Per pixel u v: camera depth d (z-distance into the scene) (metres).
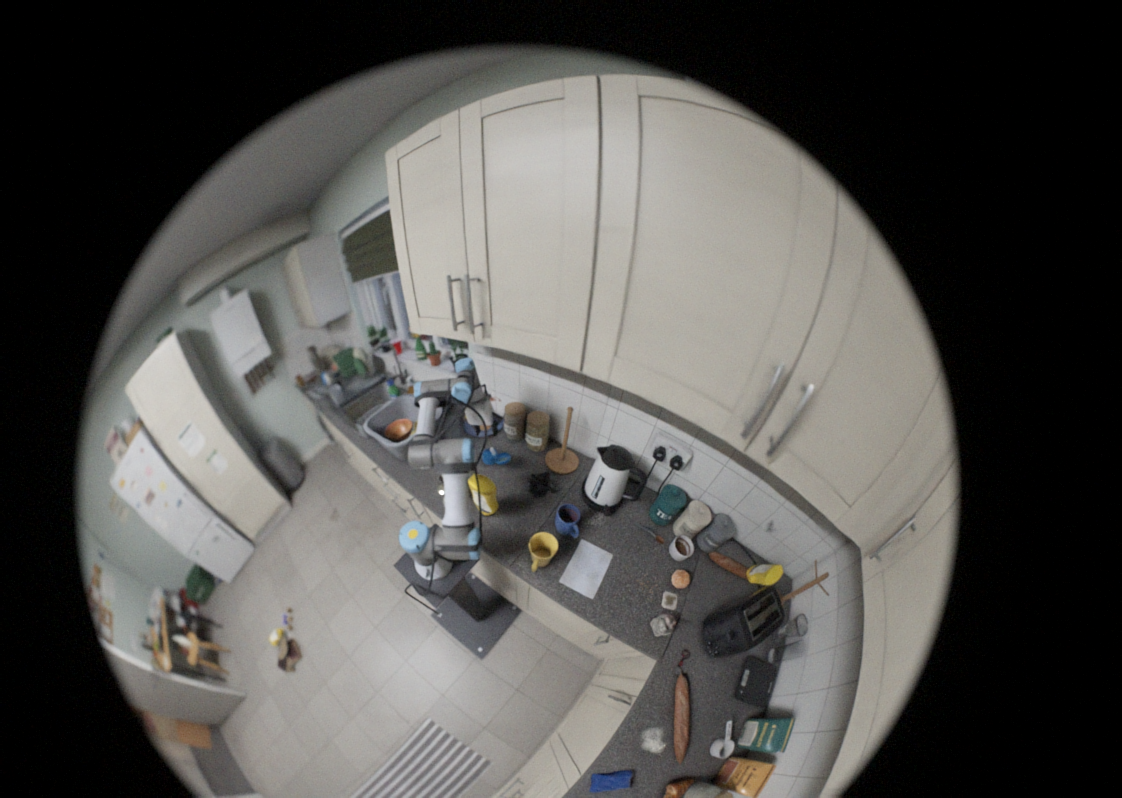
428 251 0.485
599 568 0.813
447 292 0.572
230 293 0.709
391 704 1.133
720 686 0.506
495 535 0.896
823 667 0.251
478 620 1.493
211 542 1.161
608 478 0.832
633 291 0.340
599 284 0.362
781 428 0.297
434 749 0.968
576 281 0.382
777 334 0.210
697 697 0.504
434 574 0.759
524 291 0.464
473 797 0.760
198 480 0.963
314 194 0.545
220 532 1.251
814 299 0.117
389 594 1.604
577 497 0.990
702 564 0.791
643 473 0.794
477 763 0.928
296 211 0.638
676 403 0.436
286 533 1.859
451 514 0.647
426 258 0.507
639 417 0.833
